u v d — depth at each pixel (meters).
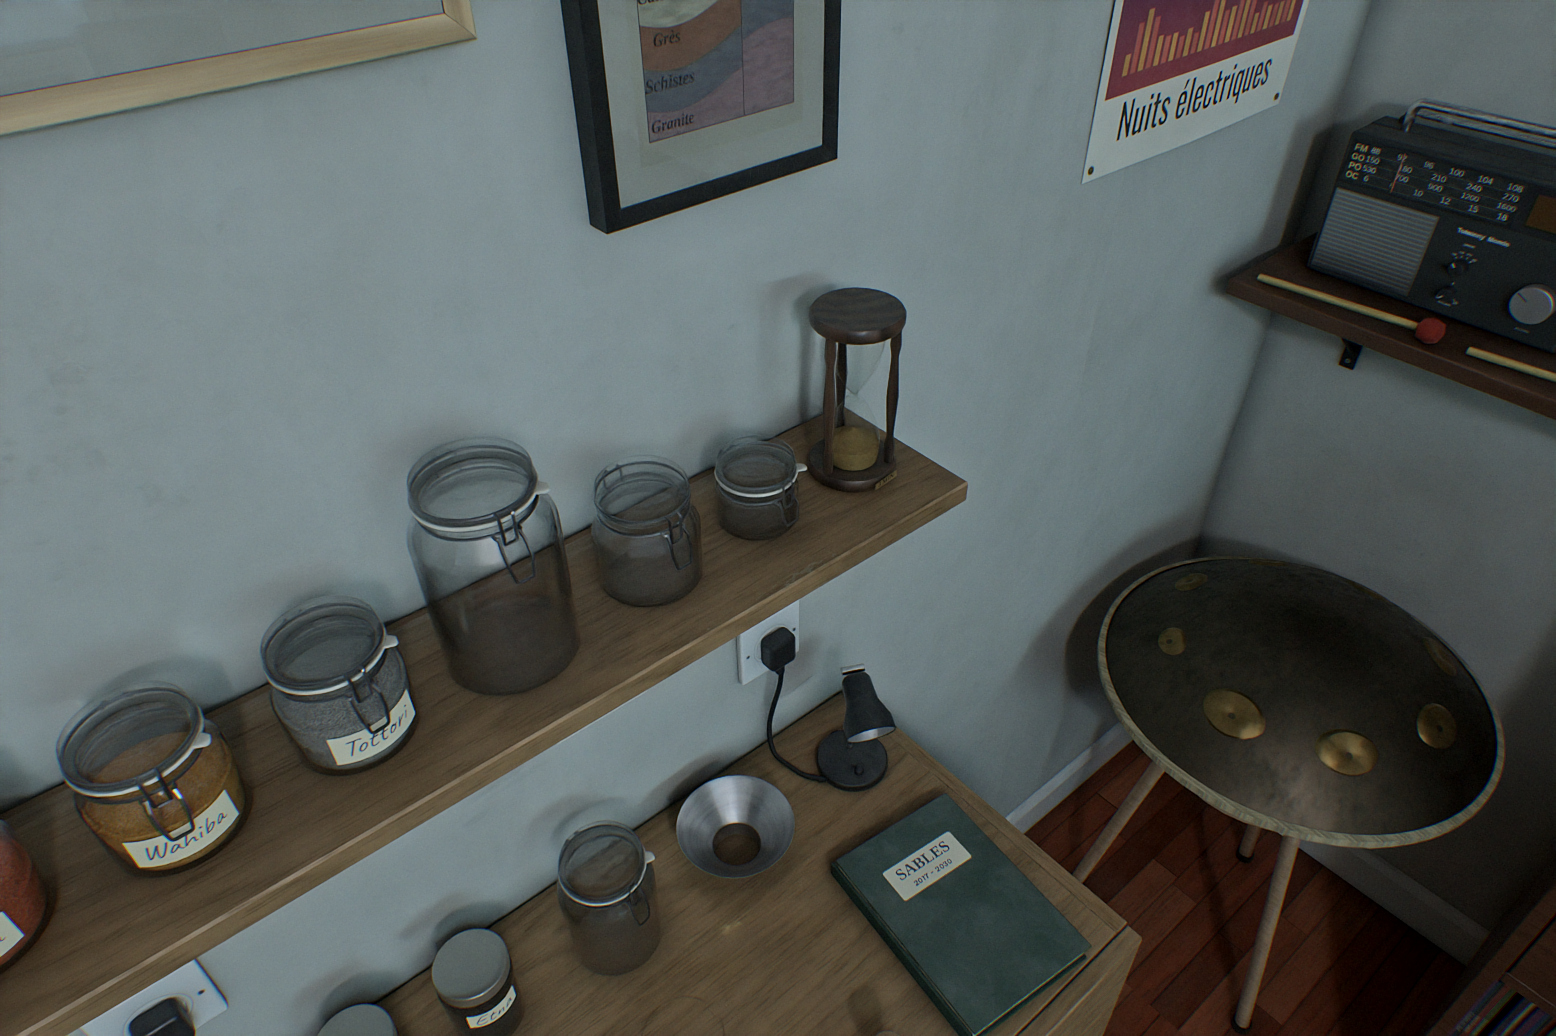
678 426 0.896
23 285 0.537
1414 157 1.238
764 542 0.857
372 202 0.632
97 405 0.587
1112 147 1.113
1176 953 1.856
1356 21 1.334
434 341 0.705
